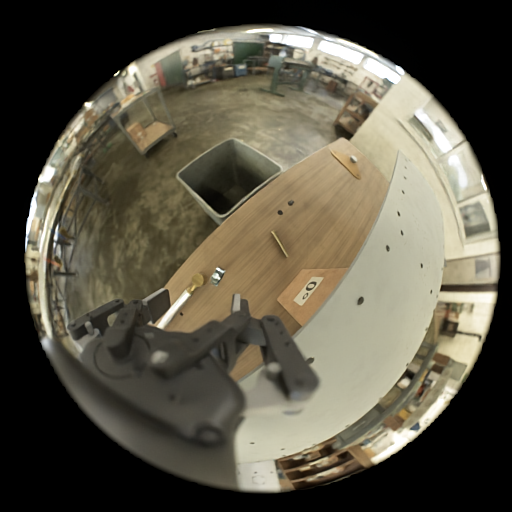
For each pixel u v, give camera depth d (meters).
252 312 0.222
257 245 0.233
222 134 1.130
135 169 0.999
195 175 0.649
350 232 0.254
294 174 0.254
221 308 0.218
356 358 0.077
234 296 0.116
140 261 0.938
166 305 0.109
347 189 0.265
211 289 0.220
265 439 0.054
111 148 0.967
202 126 1.129
